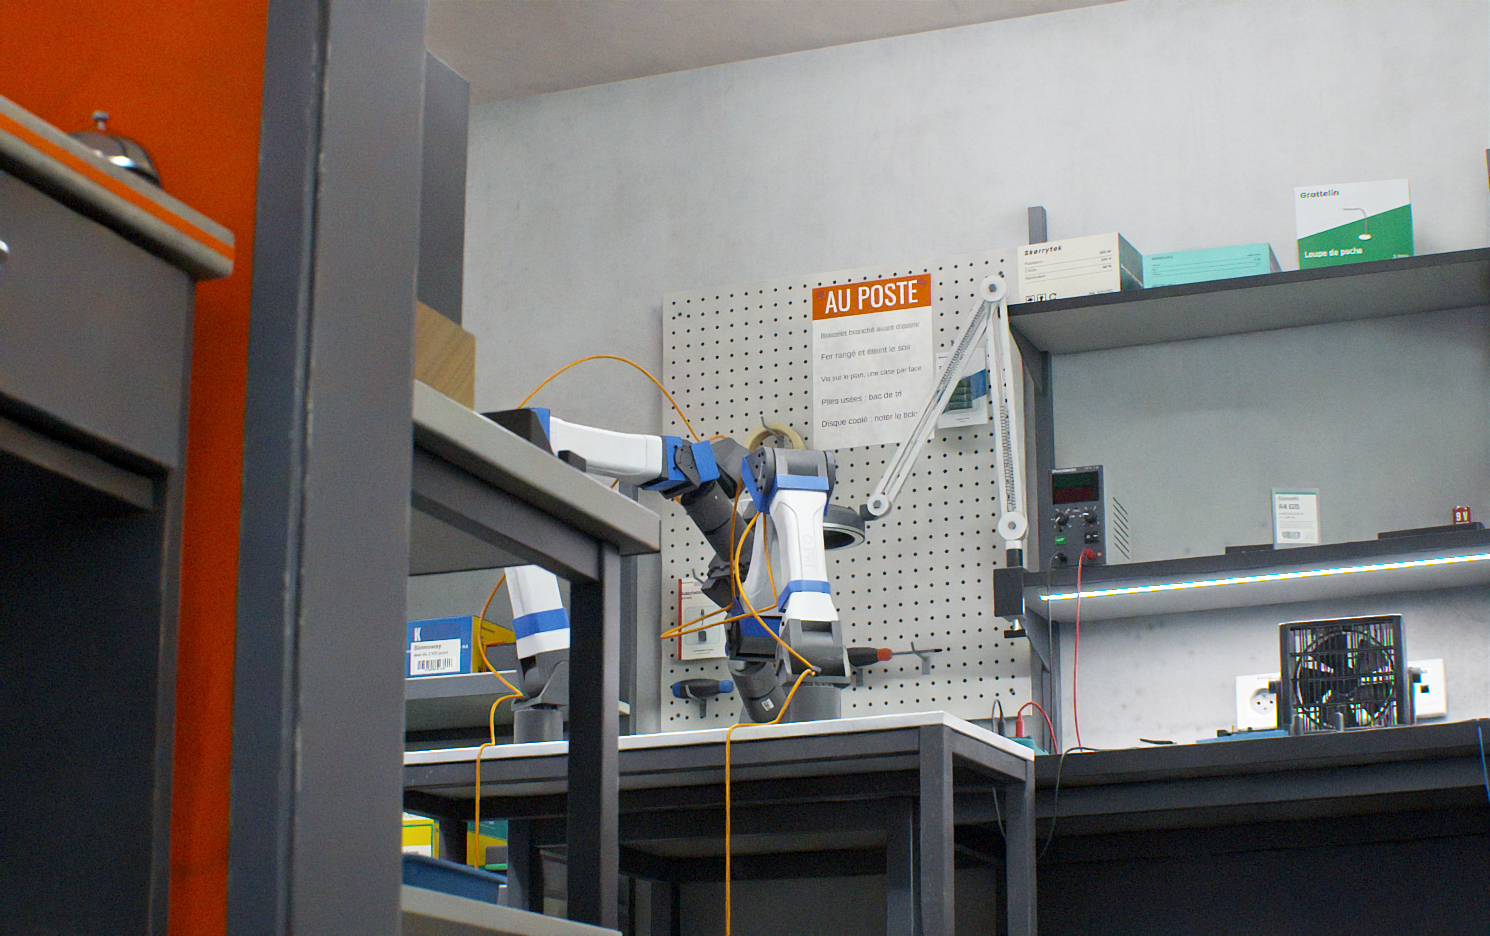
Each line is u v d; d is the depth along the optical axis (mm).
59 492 1495
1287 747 3337
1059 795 3513
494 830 4241
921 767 3108
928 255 4373
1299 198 3941
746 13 4405
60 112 1728
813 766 3405
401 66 1742
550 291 4624
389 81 1725
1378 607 3957
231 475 1607
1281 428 4080
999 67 4405
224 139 1670
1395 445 4005
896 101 4462
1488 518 3924
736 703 4291
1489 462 3943
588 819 2062
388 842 1628
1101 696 4088
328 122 1647
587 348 4570
